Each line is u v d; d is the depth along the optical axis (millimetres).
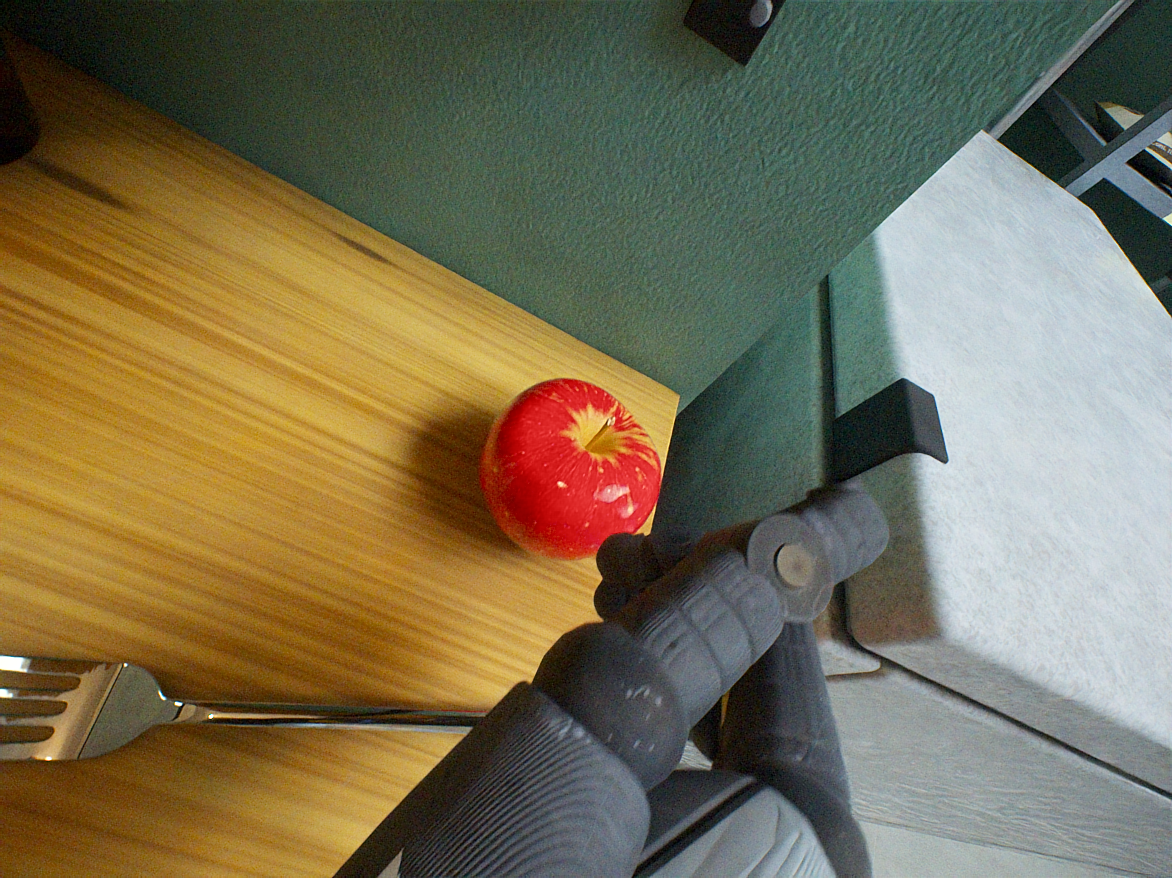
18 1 238
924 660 255
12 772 135
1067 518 317
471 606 202
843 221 210
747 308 256
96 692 147
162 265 221
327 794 157
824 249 222
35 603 152
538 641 206
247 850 145
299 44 216
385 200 267
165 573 168
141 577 165
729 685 68
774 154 198
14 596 151
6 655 139
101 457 177
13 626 148
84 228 216
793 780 62
